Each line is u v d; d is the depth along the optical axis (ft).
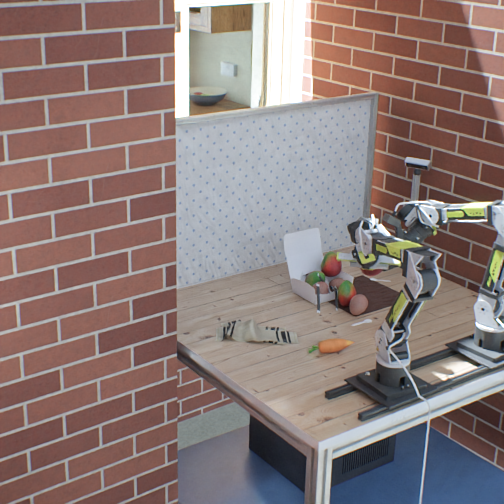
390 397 8.326
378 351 8.529
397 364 8.390
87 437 8.844
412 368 9.044
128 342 8.802
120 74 7.880
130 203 8.339
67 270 8.144
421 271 7.813
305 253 10.826
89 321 8.452
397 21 11.239
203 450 11.273
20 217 7.707
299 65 12.762
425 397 8.565
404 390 8.403
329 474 8.085
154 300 8.843
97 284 8.384
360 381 8.625
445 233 11.331
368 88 11.857
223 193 10.707
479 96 10.503
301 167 11.276
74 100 7.688
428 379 8.885
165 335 9.058
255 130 10.694
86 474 8.973
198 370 9.361
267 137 10.828
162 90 8.187
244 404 8.758
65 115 7.679
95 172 8.019
